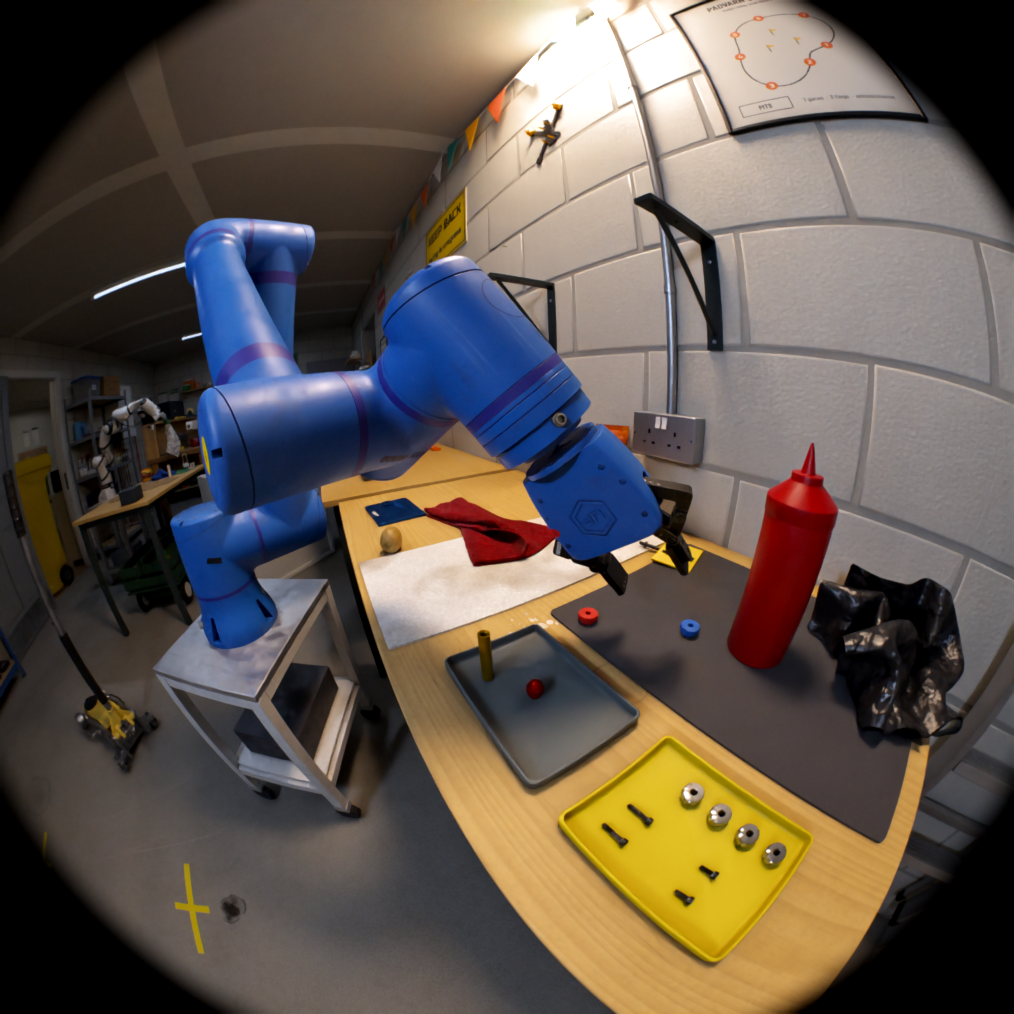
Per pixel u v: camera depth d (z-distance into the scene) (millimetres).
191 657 466
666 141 372
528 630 380
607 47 279
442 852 553
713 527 577
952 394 148
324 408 225
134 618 1208
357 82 476
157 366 3319
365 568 534
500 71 536
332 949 201
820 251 261
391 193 1426
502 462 280
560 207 692
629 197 514
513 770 217
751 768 174
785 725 198
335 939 234
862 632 189
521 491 931
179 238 993
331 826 571
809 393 365
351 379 255
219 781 579
